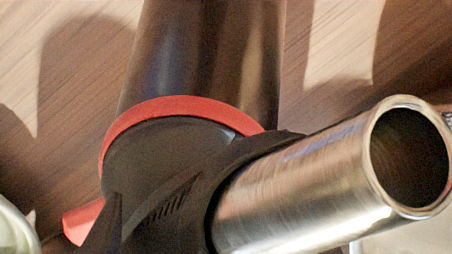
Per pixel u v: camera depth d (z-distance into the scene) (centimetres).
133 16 45.5
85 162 50.9
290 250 23.4
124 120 30.3
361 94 46.8
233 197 24.3
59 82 48.1
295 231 22.6
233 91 30.9
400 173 22.9
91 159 50.7
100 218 26.6
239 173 24.8
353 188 20.6
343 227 21.5
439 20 44.0
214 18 33.3
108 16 45.6
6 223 52.8
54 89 48.4
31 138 50.4
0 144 50.8
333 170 21.0
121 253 28.6
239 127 29.8
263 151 25.1
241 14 33.9
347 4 44.0
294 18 44.7
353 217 21.0
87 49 46.8
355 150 20.5
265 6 35.1
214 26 33.0
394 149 23.0
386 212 20.3
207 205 25.0
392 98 21.1
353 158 20.5
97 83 47.9
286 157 22.9
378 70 45.9
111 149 30.5
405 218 20.4
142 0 45.0
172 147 29.2
